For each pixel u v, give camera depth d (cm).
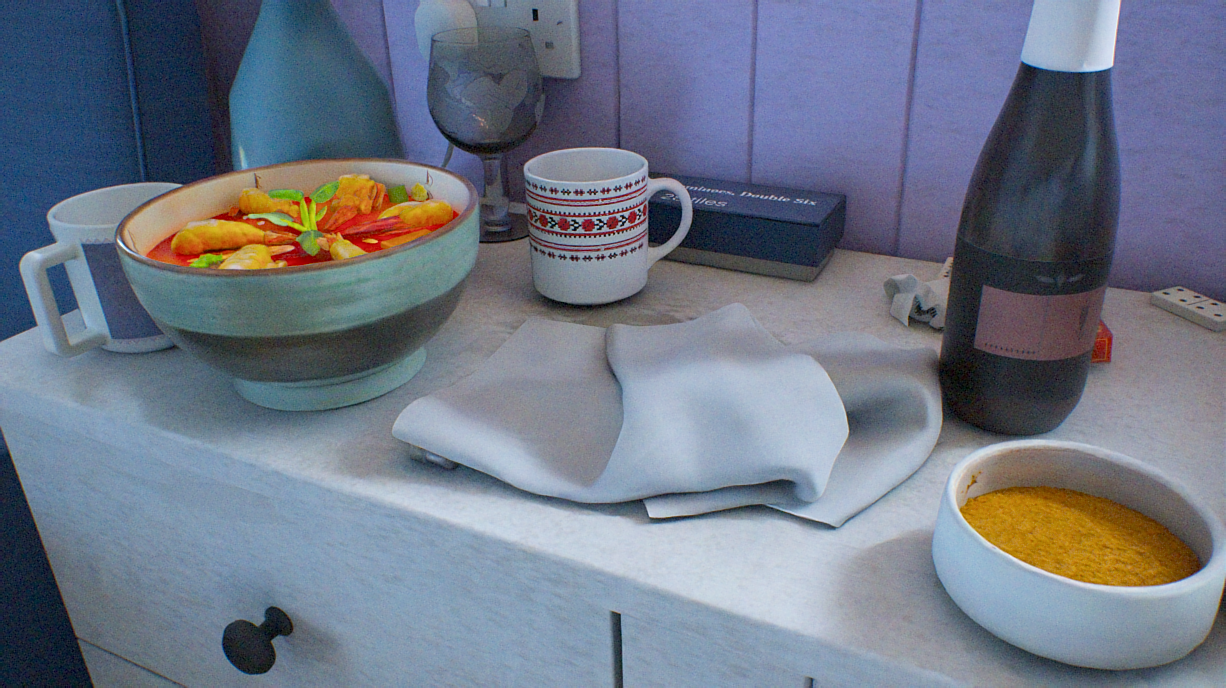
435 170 59.8
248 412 53.8
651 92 75.8
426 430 47.1
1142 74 60.3
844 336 55.9
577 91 78.7
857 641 37.1
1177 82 59.6
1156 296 62.1
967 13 63.4
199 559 58.3
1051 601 33.9
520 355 58.3
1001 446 41.1
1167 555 37.5
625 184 60.7
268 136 69.5
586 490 44.8
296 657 57.9
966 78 65.0
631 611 41.4
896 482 44.7
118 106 81.9
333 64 69.6
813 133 71.3
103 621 67.6
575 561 41.8
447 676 51.6
